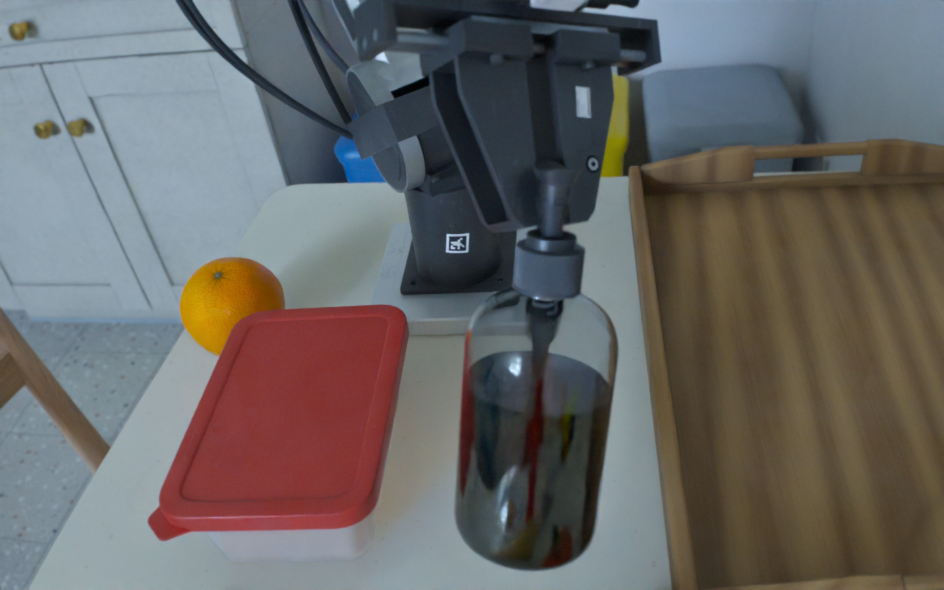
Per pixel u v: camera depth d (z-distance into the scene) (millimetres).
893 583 369
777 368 538
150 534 501
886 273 600
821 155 681
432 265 619
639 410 534
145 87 1429
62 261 1745
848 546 431
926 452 471
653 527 464
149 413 586
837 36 1394
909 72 1031
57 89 1458
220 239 1638
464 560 461
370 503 424
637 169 706
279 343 527
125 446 563
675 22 1629
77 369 1806
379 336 521
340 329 531
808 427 497
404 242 690
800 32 1603
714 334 570
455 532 476
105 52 1396
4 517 1491
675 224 679
